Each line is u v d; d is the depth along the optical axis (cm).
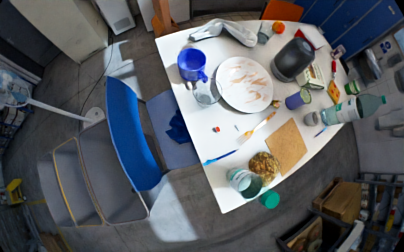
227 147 39.3
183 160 65.2
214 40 45.9
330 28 84.4
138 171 36.5
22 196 67.5
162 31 97.6
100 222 45.5
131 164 35.0
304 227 81.3
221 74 41.4
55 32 59.3
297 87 44.5
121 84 43.8
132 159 37.0
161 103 69.8
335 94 43.6
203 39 45.8
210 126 40.1
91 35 95.2
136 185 31.1
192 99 41.3
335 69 46.2
